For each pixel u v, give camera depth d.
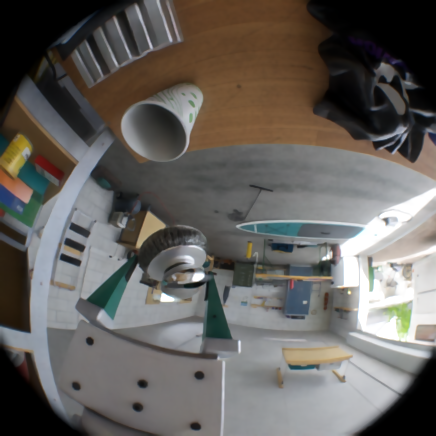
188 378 0.059
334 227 1.958
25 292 0.154
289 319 4.535
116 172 1.688
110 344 0.061
